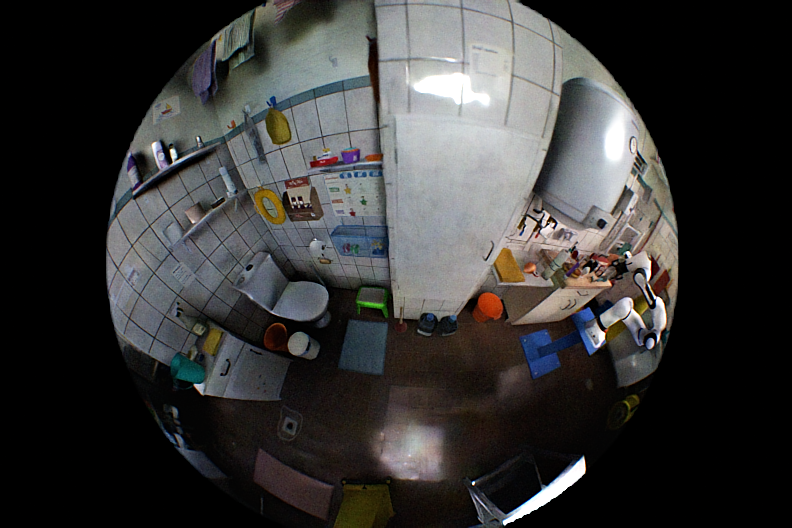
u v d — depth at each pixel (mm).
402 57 221
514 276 776
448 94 287
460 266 797
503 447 533
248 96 386
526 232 853
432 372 1077
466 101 291
